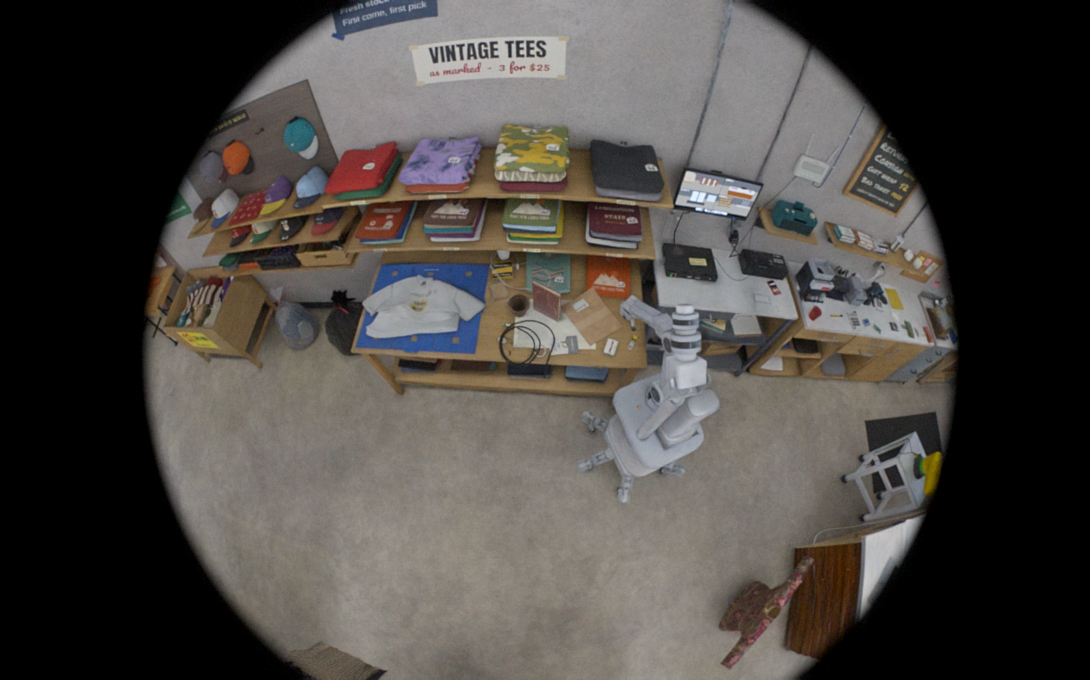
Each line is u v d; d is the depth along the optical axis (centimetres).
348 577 207.6
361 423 257.1
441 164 138.3
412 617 199.3
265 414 255.8
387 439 252.9
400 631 193.7
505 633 198.2
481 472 245.5
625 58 117.0
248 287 245.6
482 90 134.2
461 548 222.9
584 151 161.5
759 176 158.9
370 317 206.8
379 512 230.2
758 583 196.8
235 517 215.3
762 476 243.0
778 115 126.2
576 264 224.1
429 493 238.0
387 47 109.1
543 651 192.9
